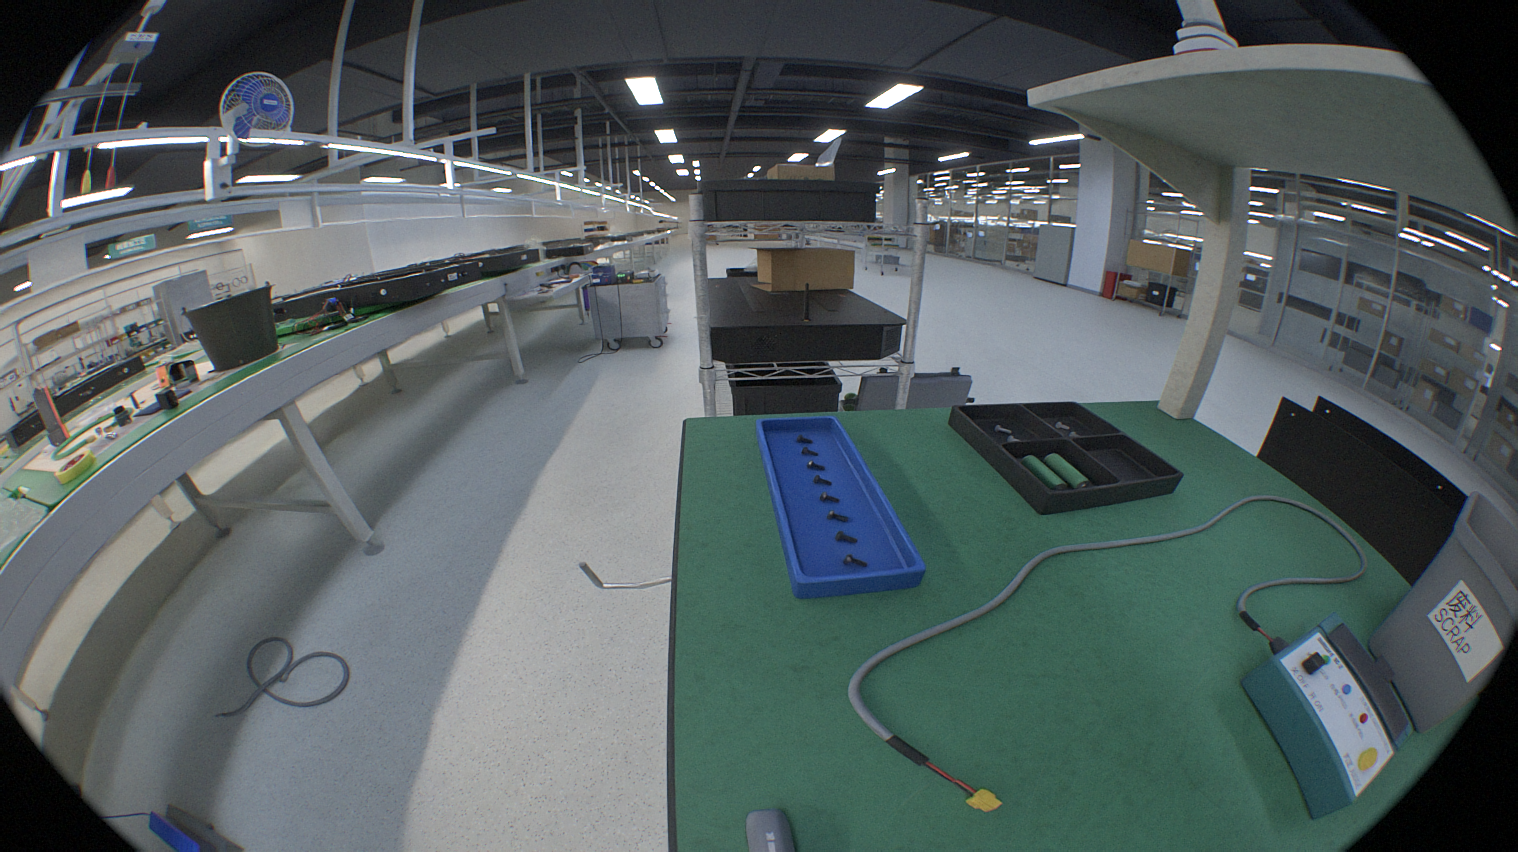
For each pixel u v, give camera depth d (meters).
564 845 0.465
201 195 0.676
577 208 10.056
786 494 0.336
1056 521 0.292
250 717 0.542
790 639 0.217
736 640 0.217
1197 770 0.092
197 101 1.304
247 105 0.571
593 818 0.537
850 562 0.266
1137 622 0.195
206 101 1.359
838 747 0.154
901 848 0.100
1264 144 0.164
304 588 1.030
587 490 1.608
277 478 1.628
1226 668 0.144
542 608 1.079
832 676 0.193
